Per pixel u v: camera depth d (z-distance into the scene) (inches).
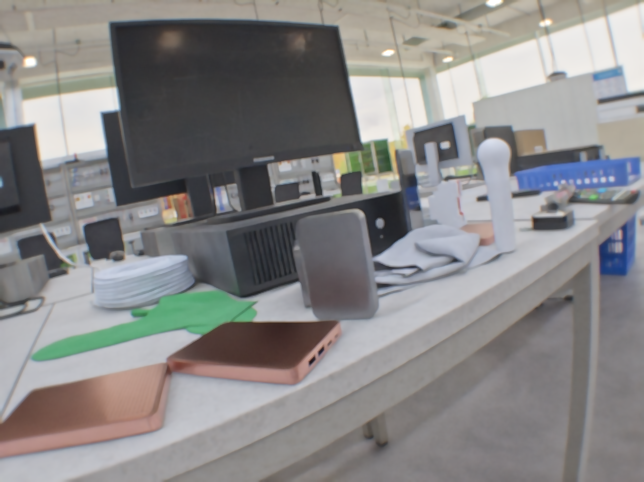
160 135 25.22
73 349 15.63
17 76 357.23
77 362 14.15
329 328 12.39
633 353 50.05
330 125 32.63
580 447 23.14
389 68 683.06
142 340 15.90
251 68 28.64
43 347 16.54
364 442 48.57
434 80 717.02
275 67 29.74
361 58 618.65
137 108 24.29
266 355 11.13
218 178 50.29
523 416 45.27
